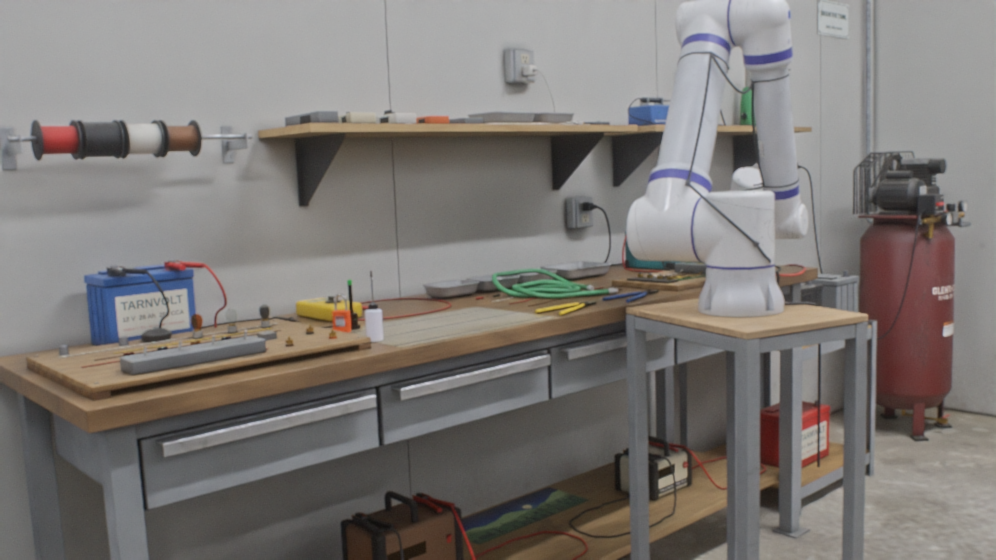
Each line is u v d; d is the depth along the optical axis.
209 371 1.632
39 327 1.992
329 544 2.539
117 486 1.514
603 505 2.837
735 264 2.082
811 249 4.205
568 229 3.102
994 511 3.141
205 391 1.566
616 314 2.283
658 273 2.803
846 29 4.293
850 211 4.436
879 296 3.988
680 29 2.409
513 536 2.625
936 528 3.023
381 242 2.591
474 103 2.787
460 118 2.521
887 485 3.446
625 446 3.385
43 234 1.985
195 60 2.190
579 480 3.075
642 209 2.213
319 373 1.717
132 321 1.966
